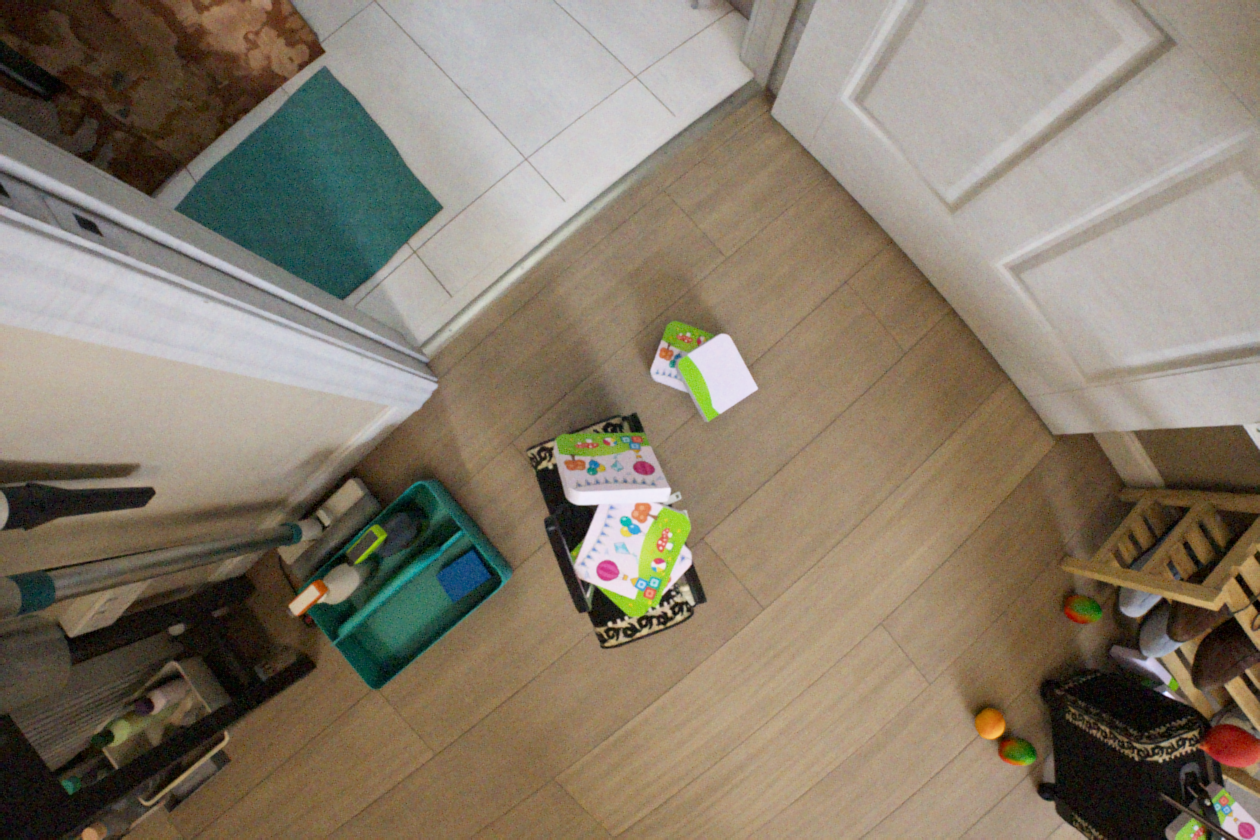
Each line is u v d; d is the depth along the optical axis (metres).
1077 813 1.120
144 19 0.961
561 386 1.307
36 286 0.351
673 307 1.313
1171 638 0.983
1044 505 1.299
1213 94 0.531
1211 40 0.501
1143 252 0.750
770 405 1.306
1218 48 0.501
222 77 1.189
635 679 1.285
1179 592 0.918
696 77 1.332
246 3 1.075
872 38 0.895
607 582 0.860
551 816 1.273
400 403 1.186
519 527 1.296
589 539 0.857
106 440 0.568
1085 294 0.917
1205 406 0.825
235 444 0.826
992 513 1.298
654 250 1.317
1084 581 1.293
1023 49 0.684
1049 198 0.840
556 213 1.320
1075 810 1.126
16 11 0.832
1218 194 0.597
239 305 0.591
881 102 1.003
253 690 1.049
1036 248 0.955
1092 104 0.661
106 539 0.717
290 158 1.320
